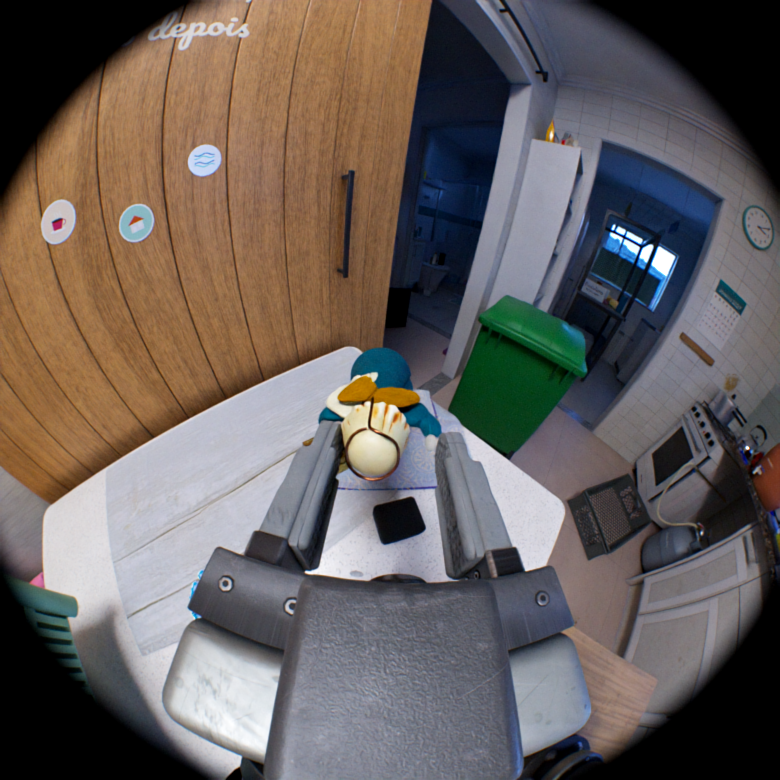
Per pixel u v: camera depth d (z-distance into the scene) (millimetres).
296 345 478
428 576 213
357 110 216
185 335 277
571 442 1363
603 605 494
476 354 953
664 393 886
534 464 1206
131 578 101
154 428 288
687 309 593
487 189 2843
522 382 863
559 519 268
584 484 1090
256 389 405
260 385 417
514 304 885
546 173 702
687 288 573
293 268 367
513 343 815
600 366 2497
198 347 306
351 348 548
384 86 193
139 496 190
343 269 420
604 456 1271
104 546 105
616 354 2490
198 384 337
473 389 1052
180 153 111
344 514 262
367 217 403
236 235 255
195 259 228
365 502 279
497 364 906
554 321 827
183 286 235
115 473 193
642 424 1078
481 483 83
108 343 167
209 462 273
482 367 963
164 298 219
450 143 2146
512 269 1152
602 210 1766
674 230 727
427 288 3143
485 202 3009
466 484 83
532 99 416
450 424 399
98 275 115
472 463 93
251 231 269
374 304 583
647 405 1018
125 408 225
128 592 84
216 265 260
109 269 126
